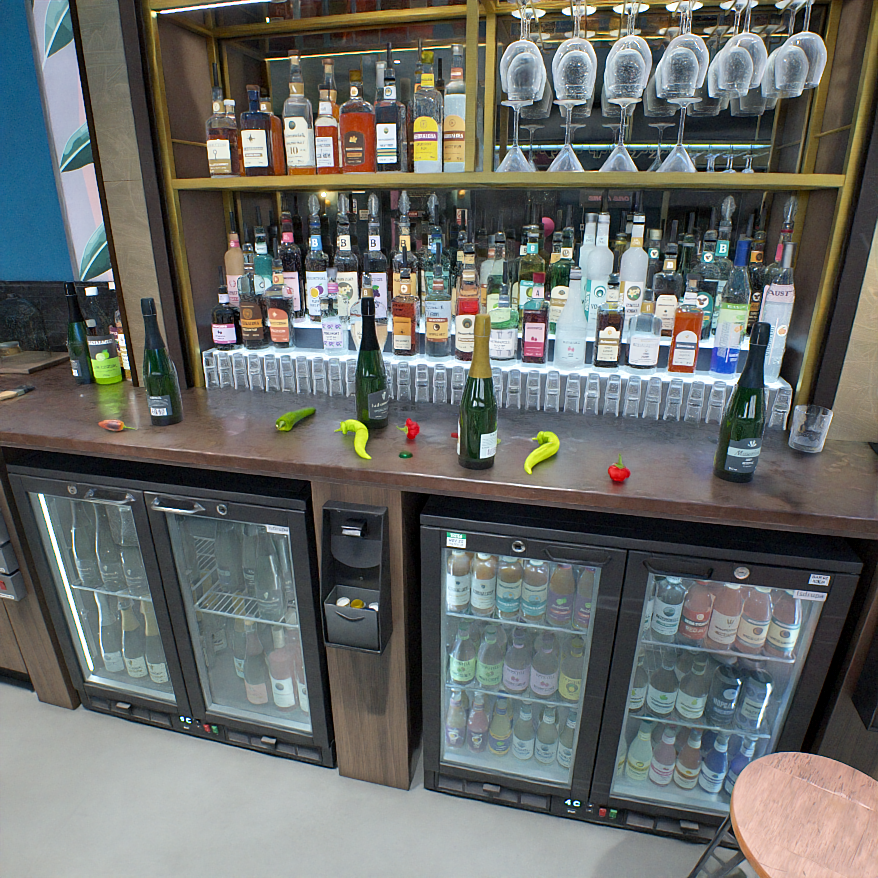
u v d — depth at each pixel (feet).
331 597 4.567
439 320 5.380
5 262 7.288
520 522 4.180
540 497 3.886
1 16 6.133
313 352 5.924
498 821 5.125
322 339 6.040
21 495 5.191
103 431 4.820
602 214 5.091
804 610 4.218
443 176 4.725
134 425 4.953
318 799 5.322
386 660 4.860
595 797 4.891
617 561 4.034
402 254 5.351
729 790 4.854
